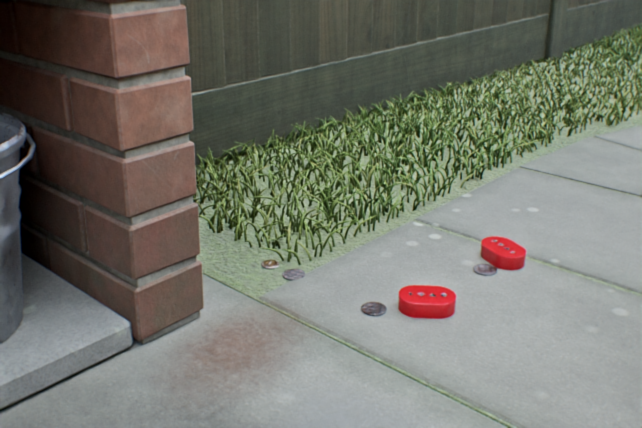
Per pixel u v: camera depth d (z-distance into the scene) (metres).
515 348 0.882
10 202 0.798
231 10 1.474
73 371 0.831
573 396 0.794
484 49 2.208
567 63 2.373
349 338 0.907
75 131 0.865
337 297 1.003
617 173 1.454
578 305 0.975
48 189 0.960
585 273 1.061
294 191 1.269
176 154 0.859
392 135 1.630
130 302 0.877
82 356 0.835
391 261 1.103
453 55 2.091
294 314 0.964
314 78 1.688
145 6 0.787
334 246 1.151
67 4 0.817
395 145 1.521
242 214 1.197
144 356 0.875
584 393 0.799
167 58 0.819
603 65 2.353
